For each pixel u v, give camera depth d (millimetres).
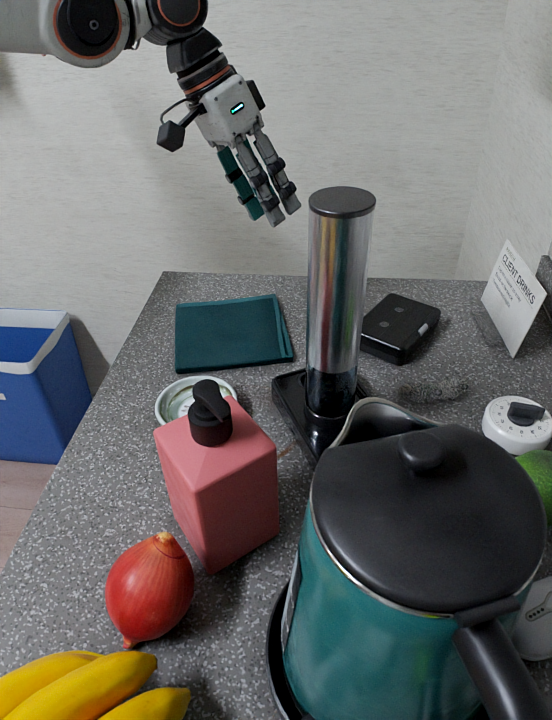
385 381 655
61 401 1617
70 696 318
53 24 490
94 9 479
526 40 898
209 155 1288
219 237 1427
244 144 691
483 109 1142
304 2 1055
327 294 454
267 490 440
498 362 675
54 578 469
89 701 321
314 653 302
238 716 378
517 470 275
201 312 770
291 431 587
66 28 496
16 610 445
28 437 1651
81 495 539
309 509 281
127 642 411
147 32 569
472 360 680
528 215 890
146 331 757
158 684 397
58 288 1611
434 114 1163
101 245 1492
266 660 389
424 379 655
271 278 860
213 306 782
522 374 655
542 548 242
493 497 259
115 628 433
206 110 604
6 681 336
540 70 834
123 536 500
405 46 1083
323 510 262
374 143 1221
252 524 456
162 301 818
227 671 404
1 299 1668
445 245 1360
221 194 1348
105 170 1347
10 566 479
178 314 768
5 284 1627
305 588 293
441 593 226
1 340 1734
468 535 243
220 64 585
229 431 409
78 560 482
